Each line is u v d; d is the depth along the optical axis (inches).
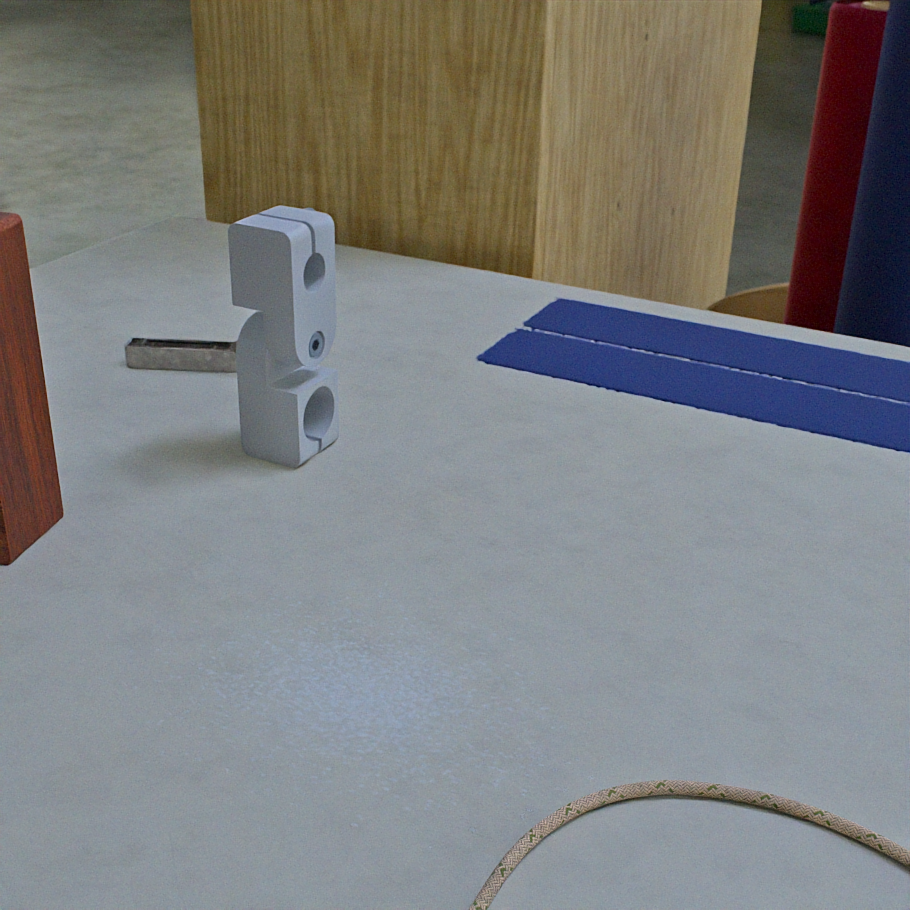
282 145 40.68
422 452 26.54
